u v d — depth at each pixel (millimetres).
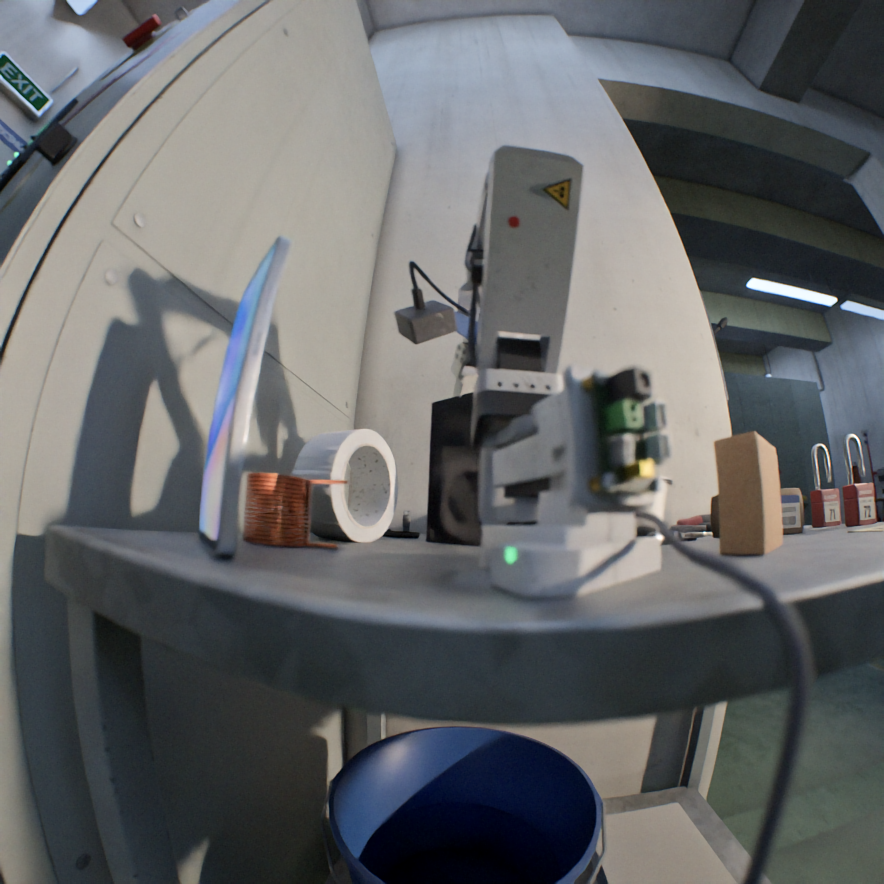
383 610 83
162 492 235
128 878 69
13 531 110
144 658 190
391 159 831
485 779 359
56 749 100
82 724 92
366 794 300
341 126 497
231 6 181
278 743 342
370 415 690
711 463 569
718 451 173
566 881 140
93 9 618
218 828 201
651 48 1149
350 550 233
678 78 1044
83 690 96
